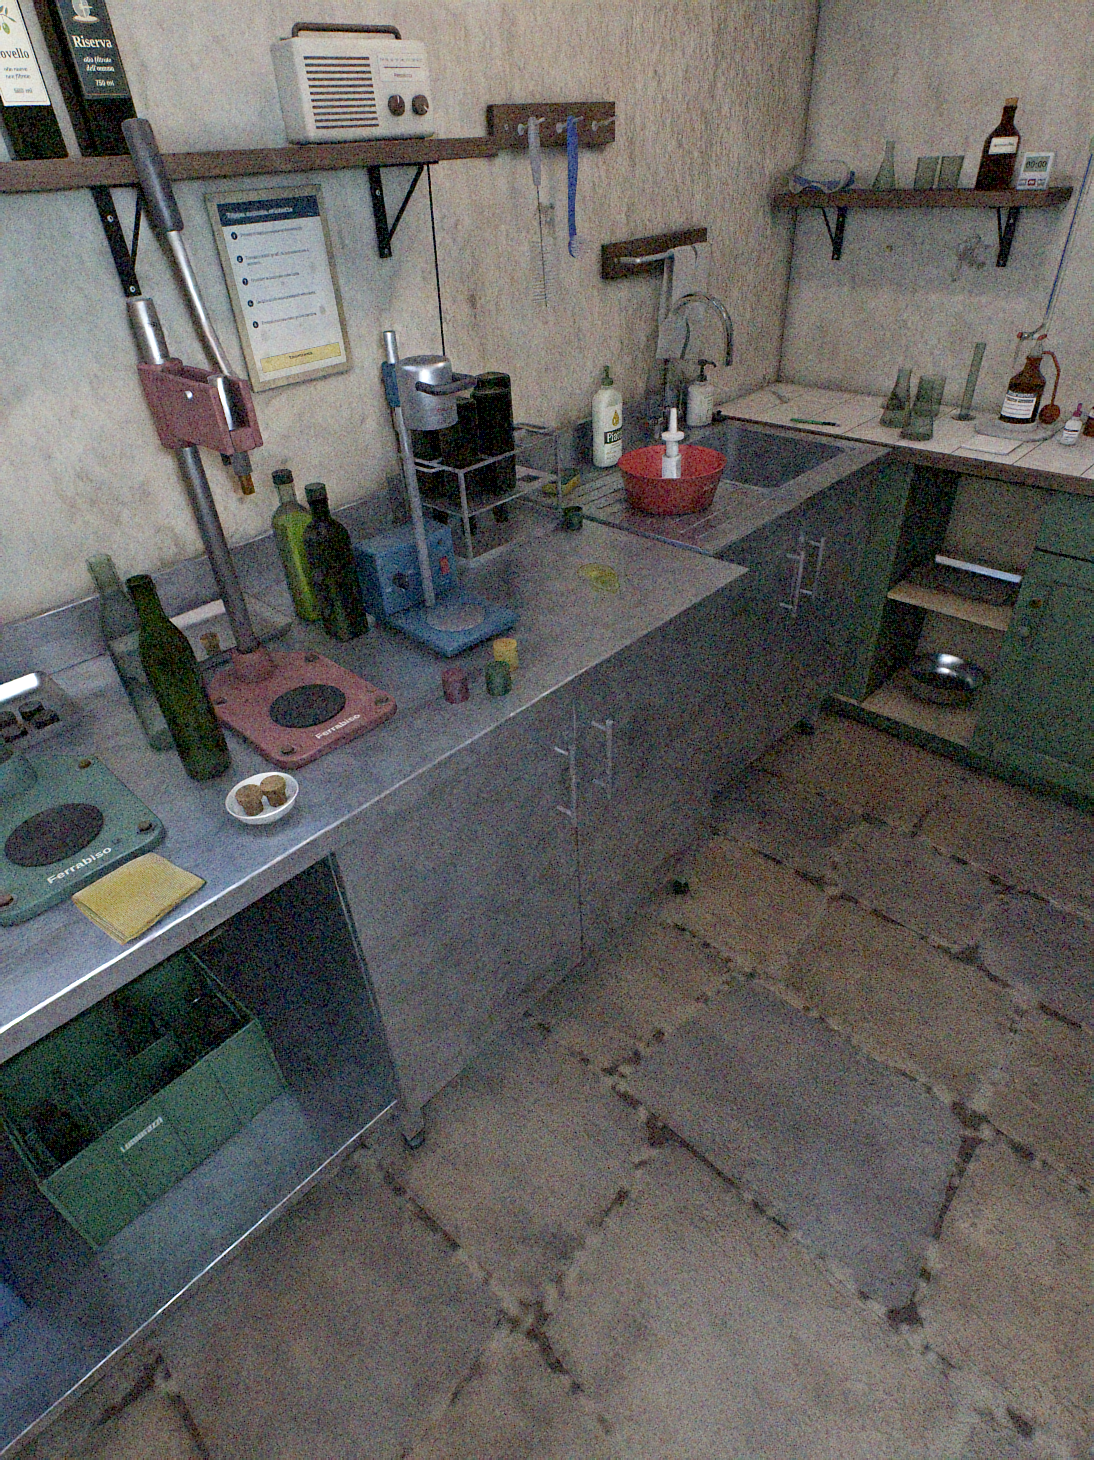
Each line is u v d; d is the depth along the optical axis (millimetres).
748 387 2537
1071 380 2095
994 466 1920
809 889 2063
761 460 2253
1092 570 1895
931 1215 1437
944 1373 1257
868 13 2036
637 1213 1464
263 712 1179
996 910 1979
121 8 1095
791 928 1966
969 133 2006
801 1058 1692
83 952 857
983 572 2347
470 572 1574
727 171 2086
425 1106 1647
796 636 2104
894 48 2032
